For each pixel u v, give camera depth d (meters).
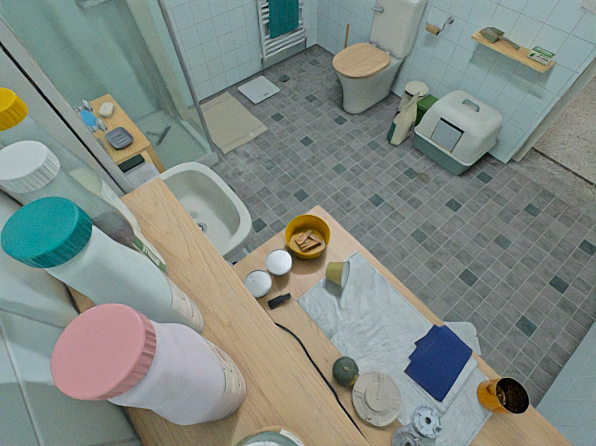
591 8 1.565
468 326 1.778
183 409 0.224
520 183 2.306
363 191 2.281
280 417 0.359
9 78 0.381
